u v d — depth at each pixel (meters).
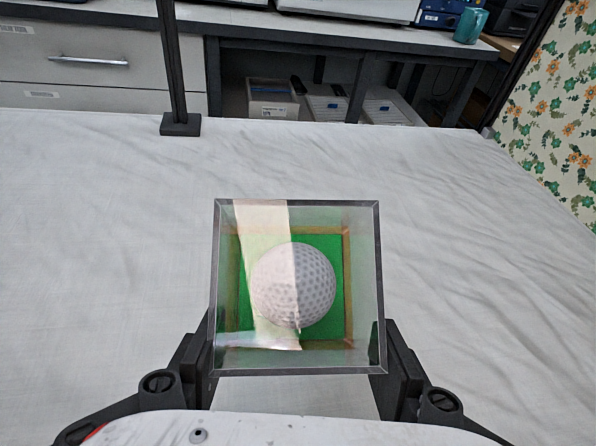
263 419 0.073
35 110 0.515
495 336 0.330
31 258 0.324
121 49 0.933
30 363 0.257
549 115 0.540
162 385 0.101
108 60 0.913
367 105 1.520
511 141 0.614
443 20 1.178
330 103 1.482
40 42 0.888
